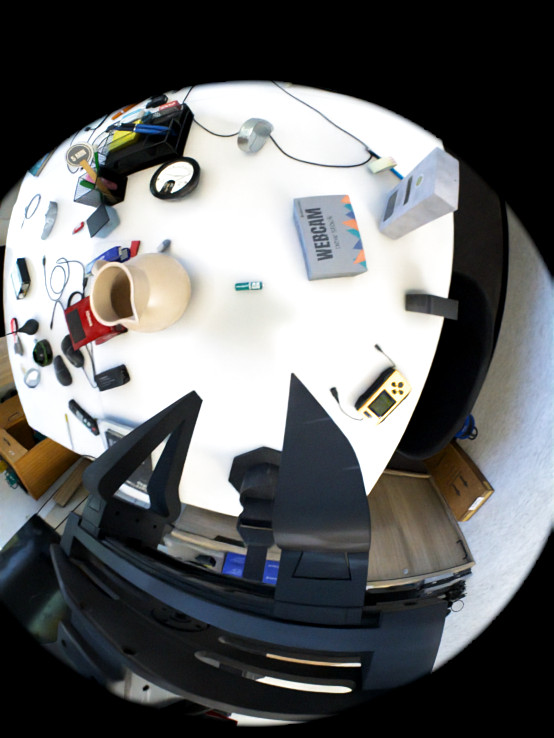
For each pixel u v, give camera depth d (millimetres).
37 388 604
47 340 486
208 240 314
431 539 779
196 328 394
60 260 363
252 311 365
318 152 194
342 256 241
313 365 390
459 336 297
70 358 464
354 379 387
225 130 181
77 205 282
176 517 103
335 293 325
